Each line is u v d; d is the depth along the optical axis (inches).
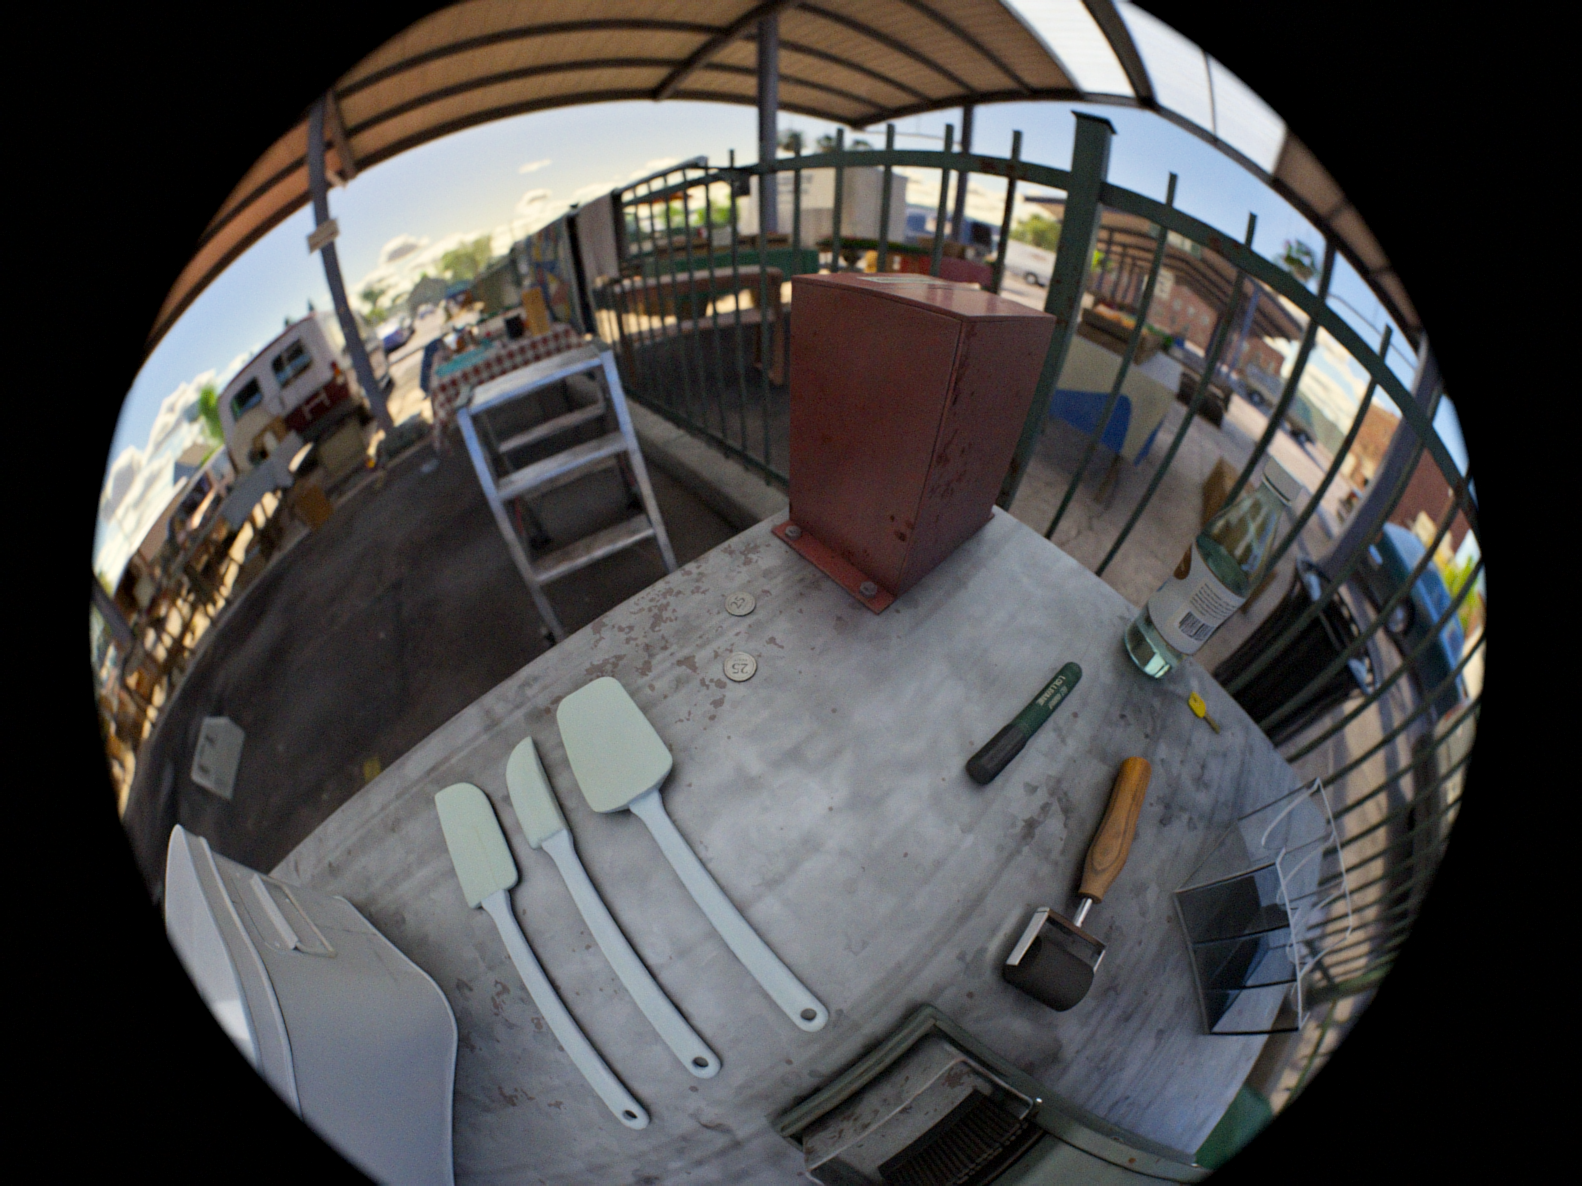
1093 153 8.08
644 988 6.13
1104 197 10.10
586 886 7.40
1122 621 12.52
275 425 53.45
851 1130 3.20
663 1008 5.88
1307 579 24.66
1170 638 9.68
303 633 47.67
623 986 6.30
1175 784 8.59
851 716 10.58
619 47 55.58
